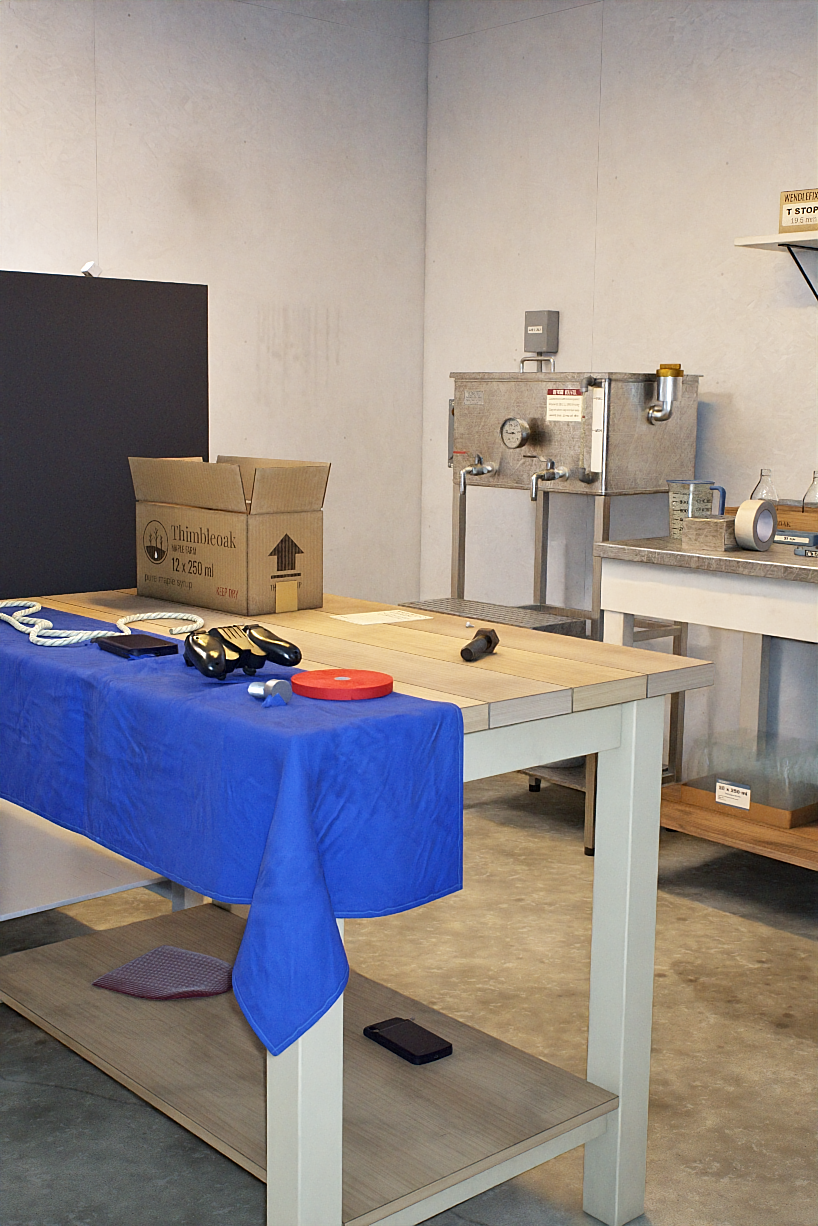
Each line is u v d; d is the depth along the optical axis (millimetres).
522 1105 2184
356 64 4796
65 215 4182
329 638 2325
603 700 2005
